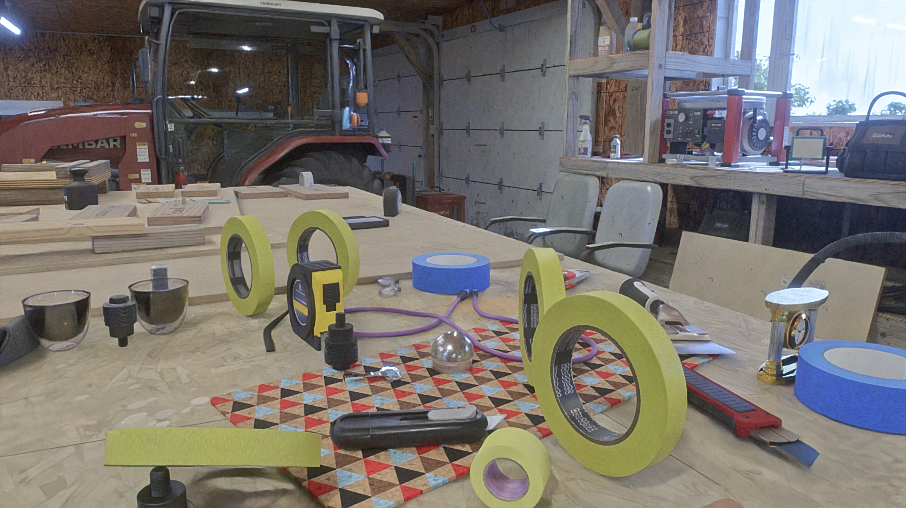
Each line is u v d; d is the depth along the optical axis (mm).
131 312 668
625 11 5069
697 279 3352
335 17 4644
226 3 4206
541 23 5943
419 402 542
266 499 405
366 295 899
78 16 7932
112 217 1243
